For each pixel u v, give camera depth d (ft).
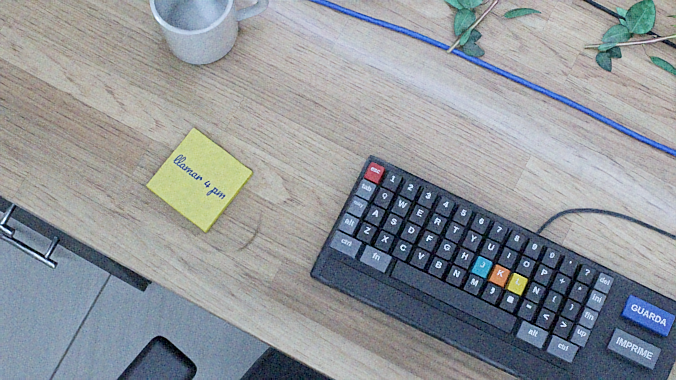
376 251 3.621
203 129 3.826
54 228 5.084
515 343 3.597
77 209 3.759
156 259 3.721
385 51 3.894
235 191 3.742
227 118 3.835
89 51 3.890
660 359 3.585
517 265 3.620
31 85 3.861
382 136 3.823
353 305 3.689
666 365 3.581
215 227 3.747
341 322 3.676
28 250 5.579
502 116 3.842
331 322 3.676
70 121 3.831
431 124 3.834
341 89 3.861
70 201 3.765
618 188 3.785
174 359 3.873
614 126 3.822
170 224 3.749
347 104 3.849
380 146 3.815
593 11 3.935
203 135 3.786
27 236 6.206
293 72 3.875
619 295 3.634
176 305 6.123
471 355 3.618
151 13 3.924
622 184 3.789
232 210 3.761
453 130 3.829
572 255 3.664
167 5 3.815
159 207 3.762
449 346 3.659
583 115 3.845
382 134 3.825
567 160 3.807
